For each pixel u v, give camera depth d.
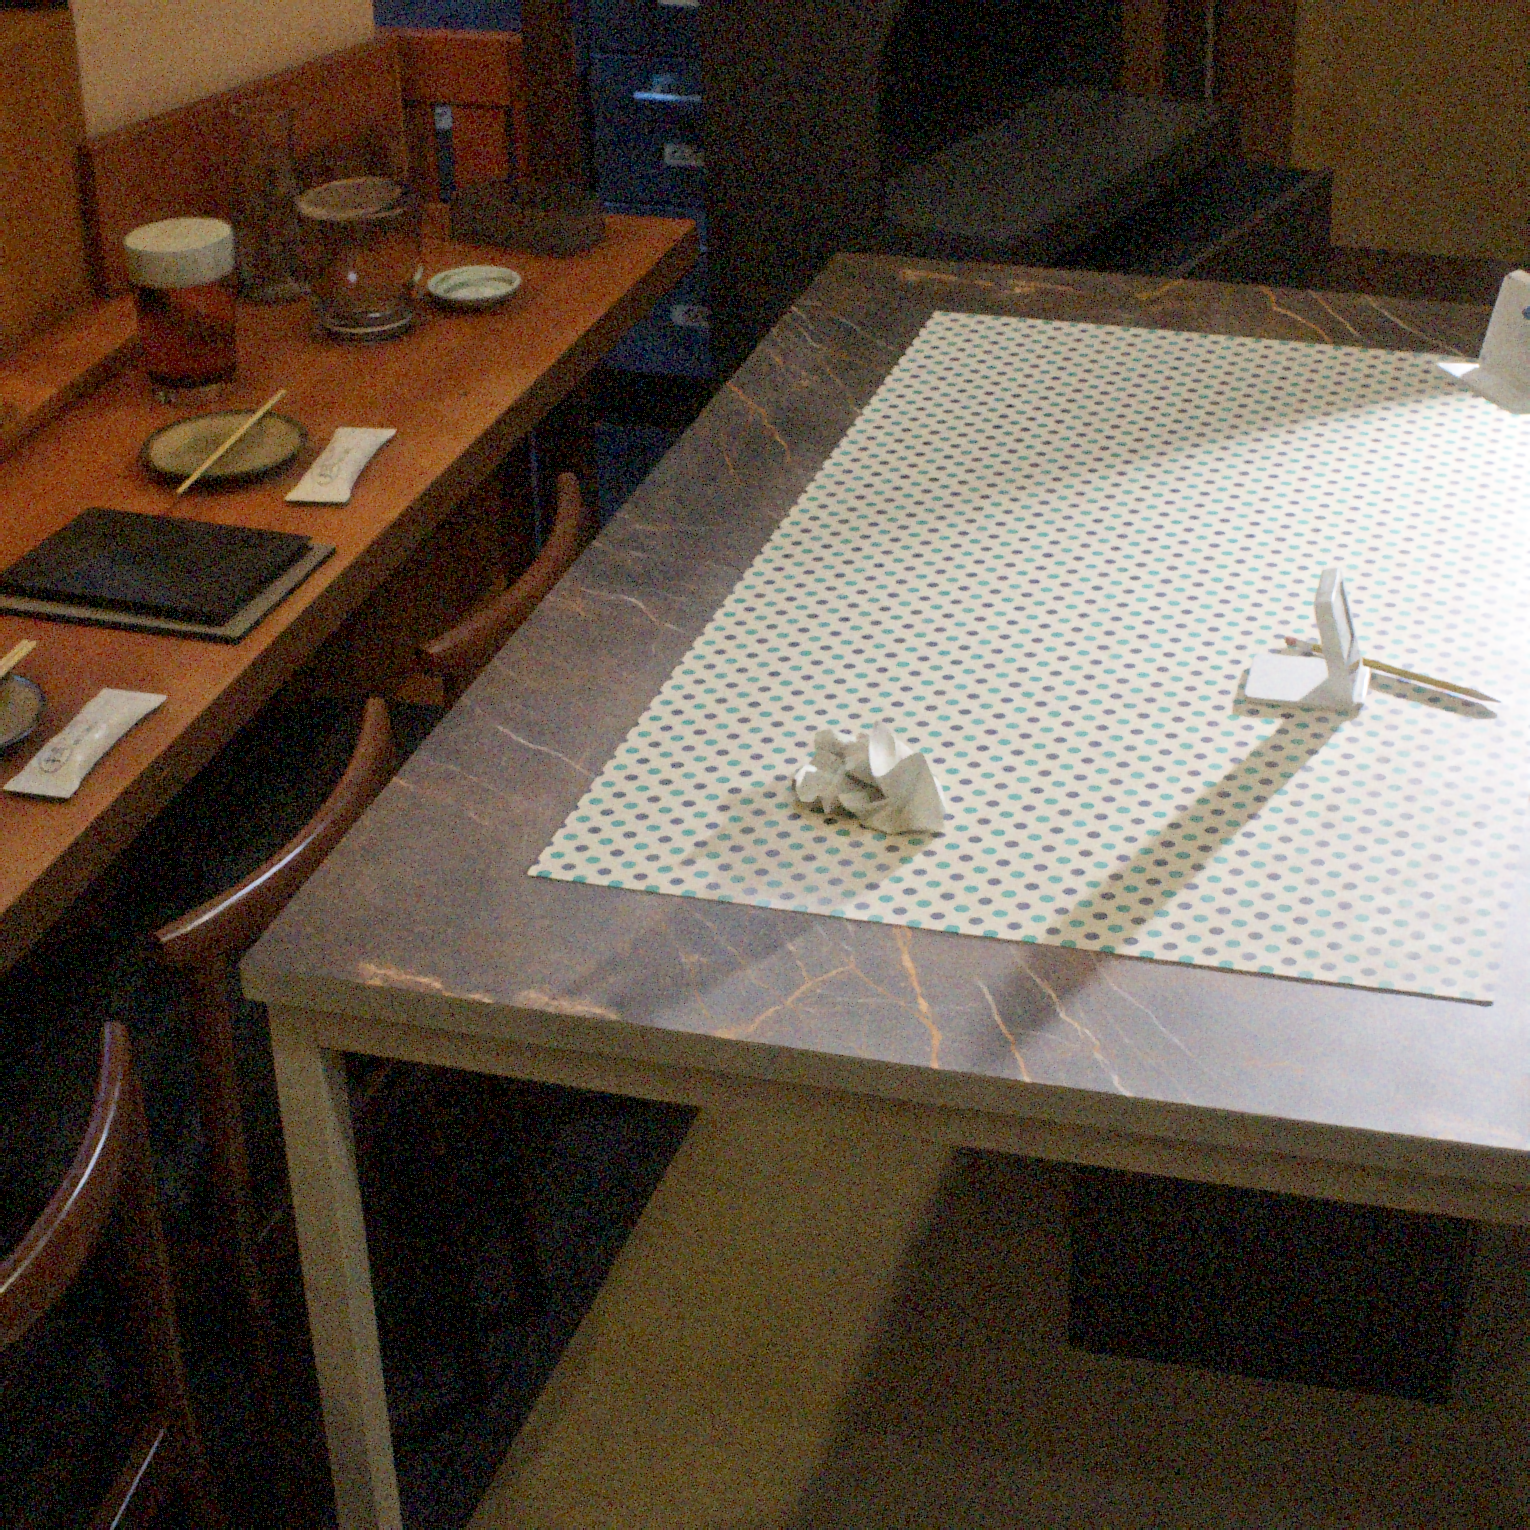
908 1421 2.369
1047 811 2.034
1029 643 2.255
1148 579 2.346
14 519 2.688
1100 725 2.139
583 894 1.960
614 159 4.558
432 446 2.801
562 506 2.794
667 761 2.111
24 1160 2.346
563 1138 3.115
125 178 3.081
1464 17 4.736
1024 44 3.777
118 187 3.077
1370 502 2.464
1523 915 1.900
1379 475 2.512
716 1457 2.339
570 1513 2.286
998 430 2.617
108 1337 2.843
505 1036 1.859
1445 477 2.506
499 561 3.616
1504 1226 2.558
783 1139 2.709
